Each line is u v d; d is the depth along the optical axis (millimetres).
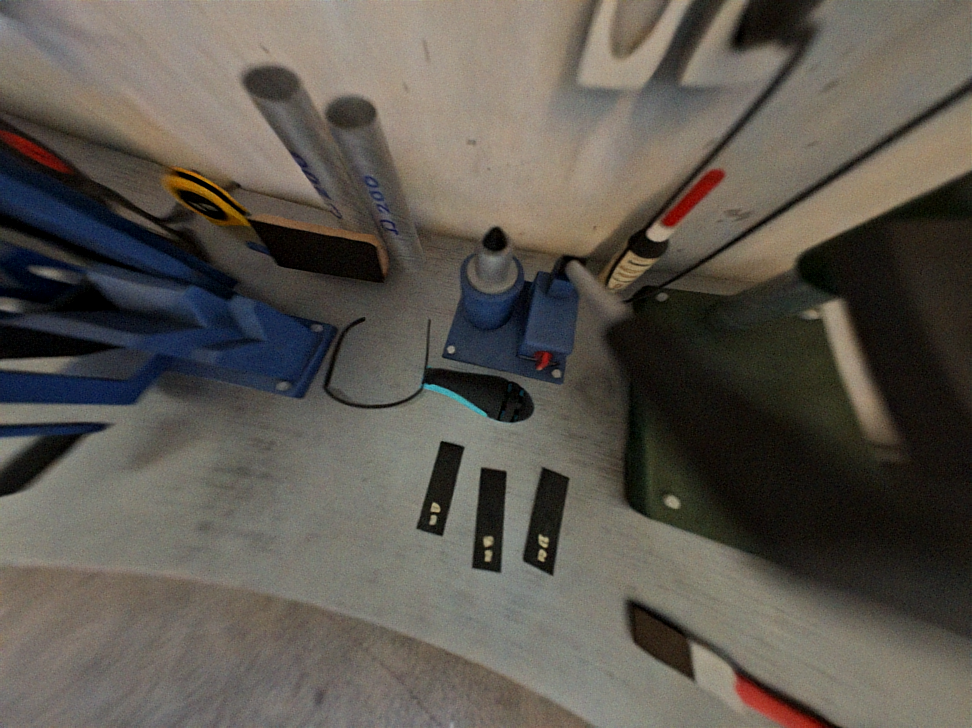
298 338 322
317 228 355
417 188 386
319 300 404
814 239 344
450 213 413
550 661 253
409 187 388
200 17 298
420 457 316
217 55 320
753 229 224
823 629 267
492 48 242
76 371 322
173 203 472
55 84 441
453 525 289
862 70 232
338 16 257
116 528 301
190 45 323
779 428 54
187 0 292
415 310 396
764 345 328
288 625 960
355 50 271
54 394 282
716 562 279
